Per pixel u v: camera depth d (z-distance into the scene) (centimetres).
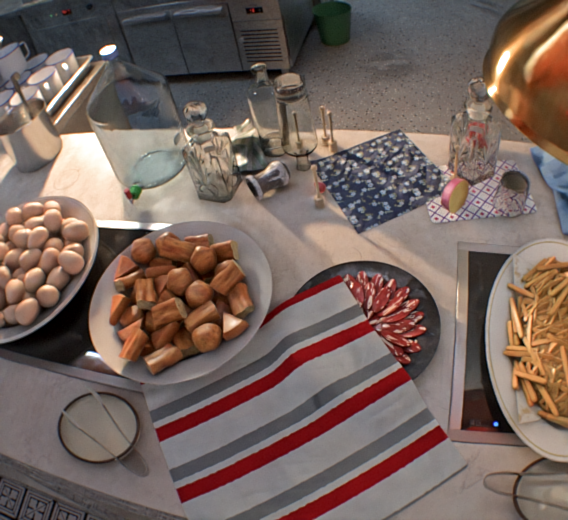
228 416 82.8
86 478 78.6
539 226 97.1
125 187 122.5
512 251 94.4
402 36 322.0
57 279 95.1
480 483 69.8
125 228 113.6
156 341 88.1
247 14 265.6
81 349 95.1
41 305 95.1
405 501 70.2
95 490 77.8
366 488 72.4
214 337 84.4
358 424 78.4
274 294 96.6
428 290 89.2
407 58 303.2
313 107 282.0
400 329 86.2
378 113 270.9
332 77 299.0
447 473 71.7
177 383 87.8
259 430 80.6
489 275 92.1
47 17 283.9
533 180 104.9
